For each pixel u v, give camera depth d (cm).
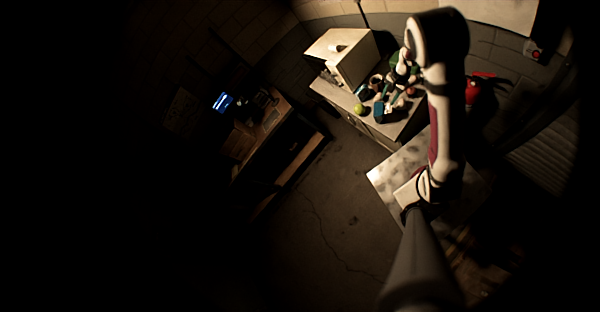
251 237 151.4
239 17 117.6
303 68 197.9
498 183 74.4
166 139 93.1
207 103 127.0
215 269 72.9
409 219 20.7
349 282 80.9
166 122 92.8
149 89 69.1
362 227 115.0
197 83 112.2
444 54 12.7
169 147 99.7
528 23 16.3
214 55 116.0
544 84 25.1
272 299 75.4
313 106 238.2
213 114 136.2
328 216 135.4
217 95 133.3
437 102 15.8
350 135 182.8
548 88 23.2
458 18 10.5
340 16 108.0
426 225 14.2
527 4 13.1
